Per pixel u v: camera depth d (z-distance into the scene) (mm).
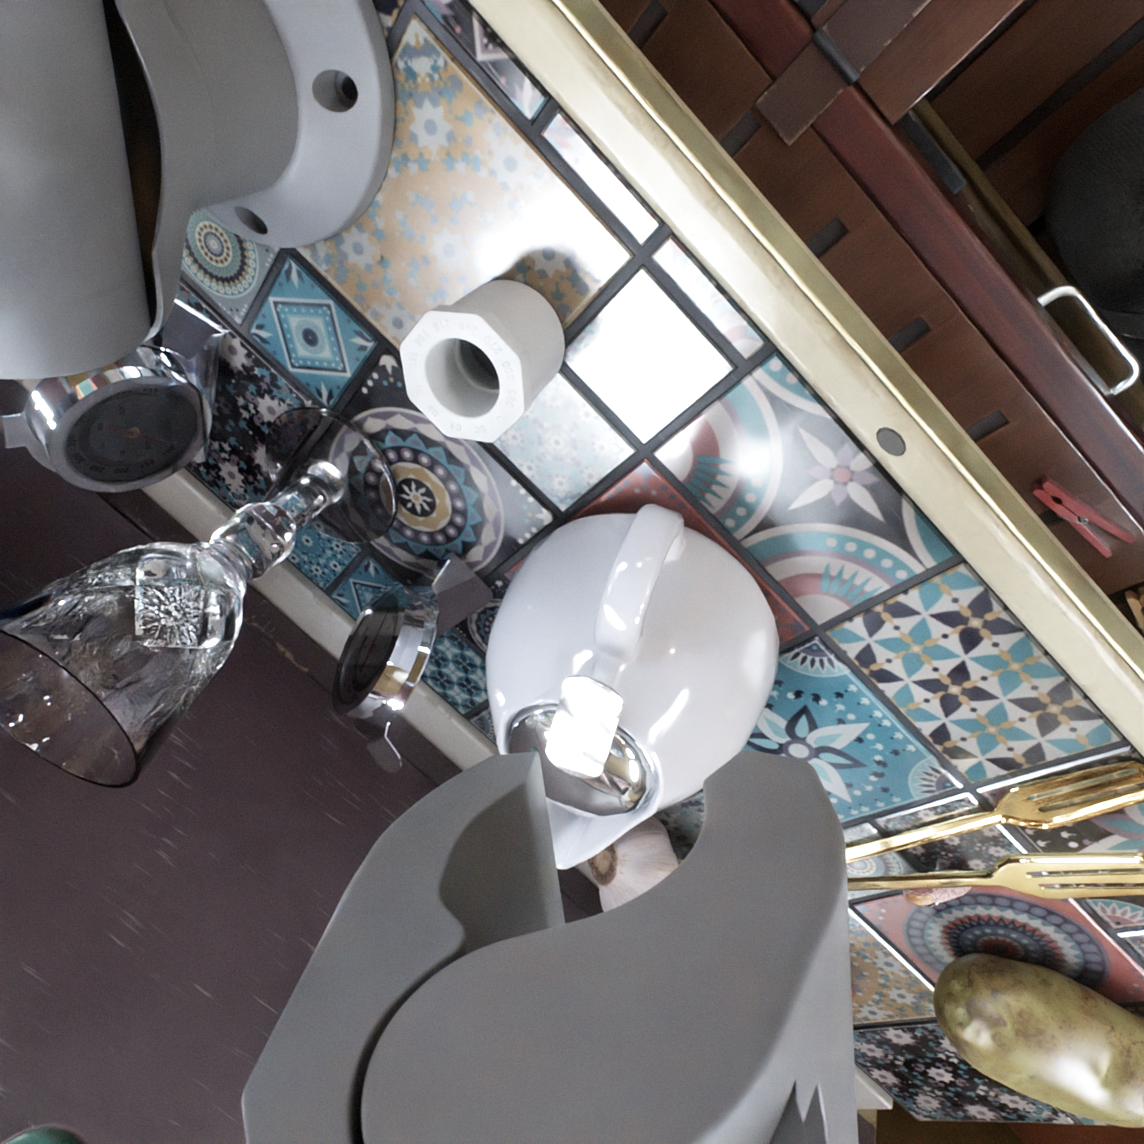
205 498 403
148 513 409
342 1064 99
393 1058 99
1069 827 322
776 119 466
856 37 431
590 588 271
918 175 458
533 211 255
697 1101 88
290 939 354
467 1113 90
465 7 228
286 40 230
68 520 379
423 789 431
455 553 358
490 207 259
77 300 197
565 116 235
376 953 117
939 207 464
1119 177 510
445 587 373
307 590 415
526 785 172
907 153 455
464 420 263
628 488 304
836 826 140
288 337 321
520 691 268
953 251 474
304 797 388
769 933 111
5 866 304
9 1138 273
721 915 116
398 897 129
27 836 312
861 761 342
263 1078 98
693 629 265
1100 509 531
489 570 357
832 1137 121
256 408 351
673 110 226
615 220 248
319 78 237
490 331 240
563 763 258
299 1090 96
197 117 207
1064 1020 348
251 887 354
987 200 756
